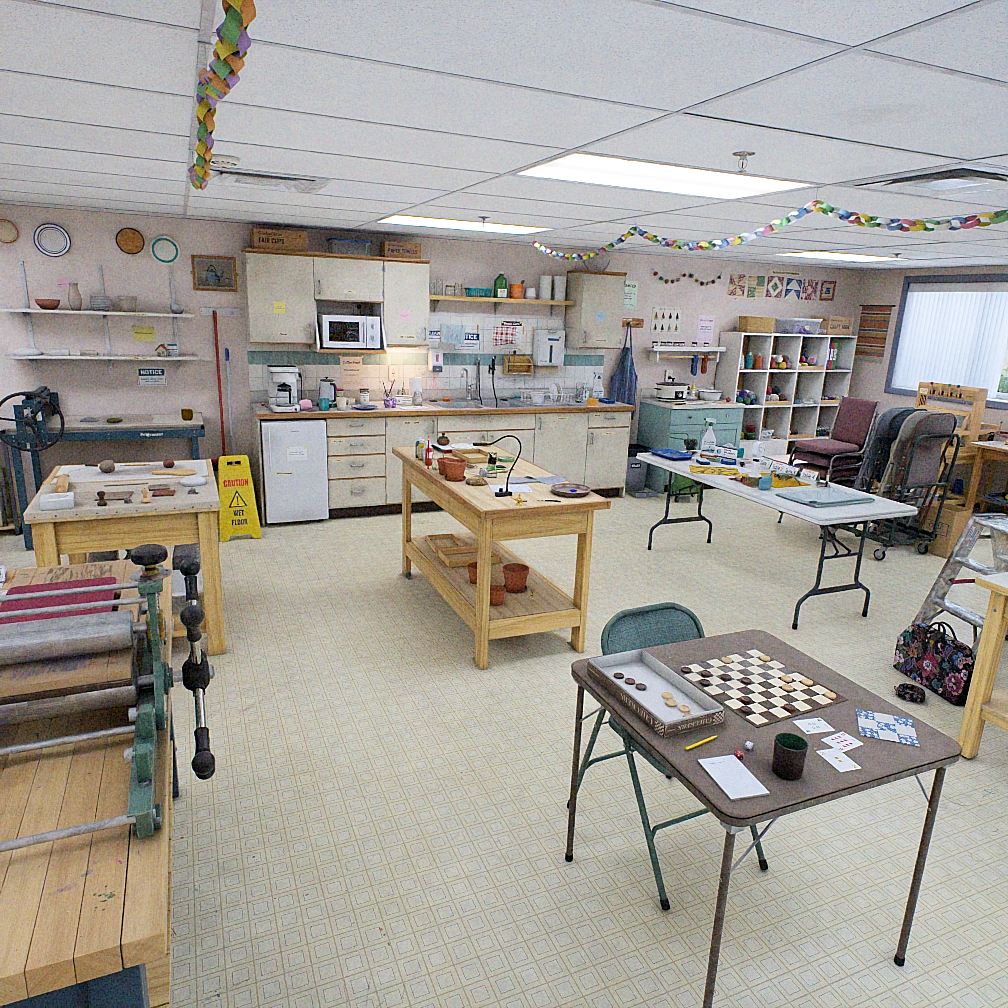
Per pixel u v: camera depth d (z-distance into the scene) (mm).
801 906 2305
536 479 3992
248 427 6171
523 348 6977
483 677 3630
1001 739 3278
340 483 6007
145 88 2035
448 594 4087
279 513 5819
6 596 1461
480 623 3650
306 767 2883
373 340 5995
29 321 5361
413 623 4206
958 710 3507
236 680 3511
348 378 6389
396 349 6493
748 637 2507
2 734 1499
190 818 2581
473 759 2975
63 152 3062
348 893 2283
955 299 7509
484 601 3603
